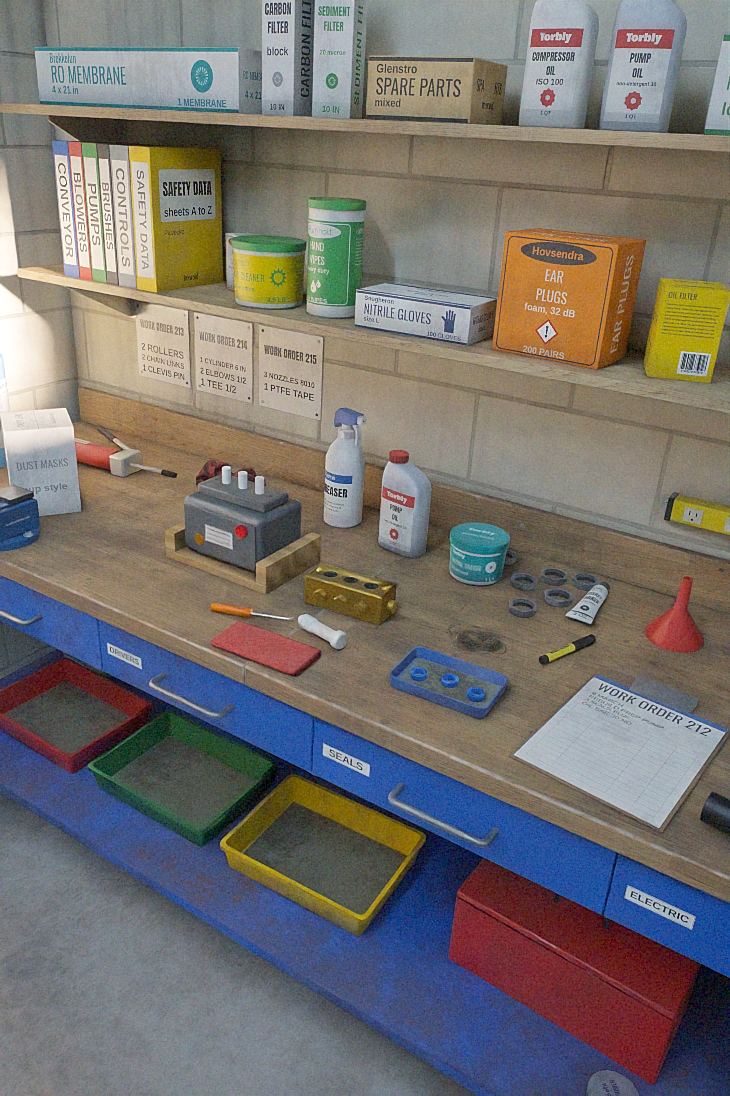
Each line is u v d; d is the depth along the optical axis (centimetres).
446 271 176.5
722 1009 164.8
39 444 183.5
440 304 155.7
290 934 175.3
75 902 206.5
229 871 189.3
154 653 155.7
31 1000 183.1
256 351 210.8
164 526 188.6
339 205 162.9
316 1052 175.9
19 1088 166.4
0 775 213.1
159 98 178.1
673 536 169.5
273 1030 179.7
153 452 230.4
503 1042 156.6
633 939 155.9
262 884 186.1
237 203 198.9
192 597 160.9
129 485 208.8
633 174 151.1
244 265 175.0
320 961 169.9
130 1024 179.3
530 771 121.2
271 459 216.2
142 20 196.0
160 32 194.4
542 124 139.3
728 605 165.1
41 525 185.9
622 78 132.4
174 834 198.3
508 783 119.2
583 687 139.8
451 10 158.4
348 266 168.6
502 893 164.0
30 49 210.6
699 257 149.9
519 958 159.9
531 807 118.4
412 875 190.9
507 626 157.1
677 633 152.1
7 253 220.4
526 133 133.5
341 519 191.2
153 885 186.7
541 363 146.5
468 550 167.2
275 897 183.5
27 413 191.1
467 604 163.7
